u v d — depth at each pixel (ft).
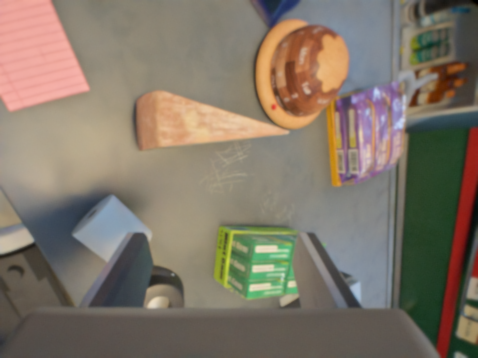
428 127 4.893
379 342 0.190
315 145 1.406
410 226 5.647
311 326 0.200
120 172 1.023
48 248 0.990
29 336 0.191
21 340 0.189
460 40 4.506
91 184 0.990
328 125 1.398
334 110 1.352
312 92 1.053
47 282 2.987
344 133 1.356
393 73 1.501
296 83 1.043
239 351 0.184
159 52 0.960
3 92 0.792
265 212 1.391
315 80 1.019
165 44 0.961
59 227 0.985
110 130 0.965
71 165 0.943
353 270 1.894
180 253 1.243
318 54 0.980
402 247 6.016
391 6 1.355
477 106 4.113
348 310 0.212
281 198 1.410
